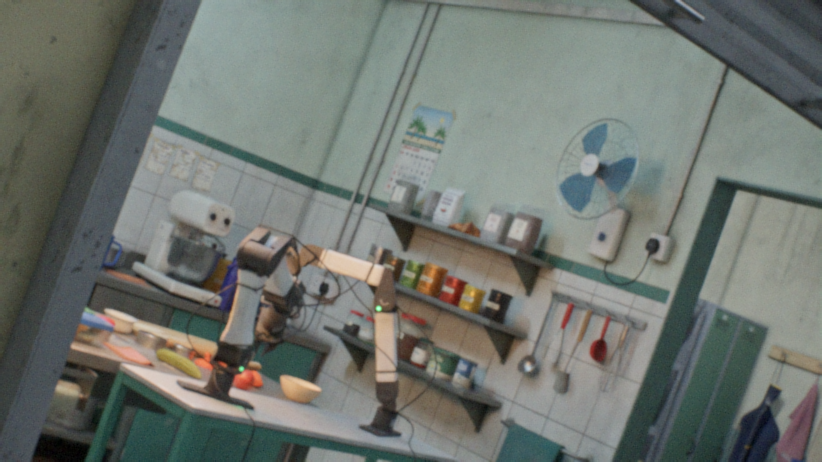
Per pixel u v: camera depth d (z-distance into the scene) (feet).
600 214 15.051
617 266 15.490
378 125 20.110
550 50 17.599
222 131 19.672
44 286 5.560
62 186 5.714
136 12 5.701
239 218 20.159
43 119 5.598
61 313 5.525
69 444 19.130
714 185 14.706
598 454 14.814
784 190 13.957
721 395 26.110
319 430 10.509
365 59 20.948
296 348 18.952
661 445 25.327
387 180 19.488
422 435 17.183
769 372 26.315
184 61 19.049
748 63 7.916
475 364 16.244
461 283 16.819
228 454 18.595
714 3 7.723
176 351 12.116
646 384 14.665
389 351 11.701
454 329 17.351
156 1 5.575
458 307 16.704
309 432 10.328
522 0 18.380
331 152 20.866
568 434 15.256
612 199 15.504
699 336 25.451
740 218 27.678
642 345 14.823
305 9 20.121
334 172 20.628
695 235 14.698
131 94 5.524
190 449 18.188
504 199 17.389
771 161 14.210
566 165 15.516
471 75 18.740
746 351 26.326
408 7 20.479
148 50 5.530
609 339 15.232
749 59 7.914
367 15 20.841
